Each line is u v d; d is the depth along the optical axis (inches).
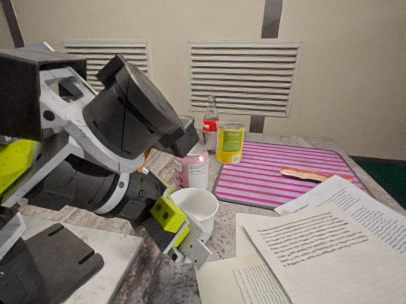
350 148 35.69
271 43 31.80
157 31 34.95
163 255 12.54
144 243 13.33
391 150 34.35
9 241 8.78
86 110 5.95
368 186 19.55
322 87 32.83
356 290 10.64
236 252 12.76
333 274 11.38
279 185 19.29
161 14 33.74
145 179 9.00
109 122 5.66
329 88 32.67
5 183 5.86
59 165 5.90
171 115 6.29
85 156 5.77
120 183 7.67
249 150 26.47
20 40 41.38
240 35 32.43
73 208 16.30
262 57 32.86
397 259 12.28
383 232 14.17
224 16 31.87
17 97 4.71
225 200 17.18
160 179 10.27
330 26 29.45
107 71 5.75
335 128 34.91
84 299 9.82
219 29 32.75
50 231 13.06
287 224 14.80
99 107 5.72
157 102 5.75
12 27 40.60
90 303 9.66
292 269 11.67
